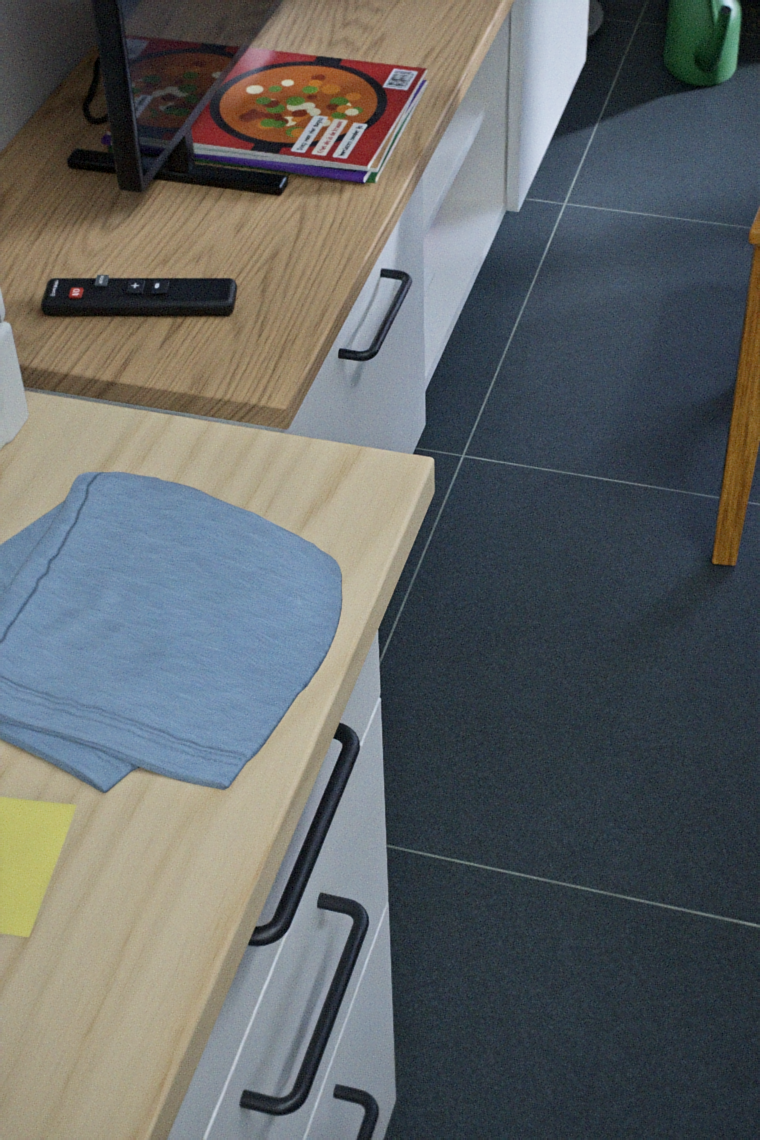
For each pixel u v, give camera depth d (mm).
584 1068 1561
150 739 859
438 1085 1553
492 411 2256
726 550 2014
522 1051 1576
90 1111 723
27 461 1034
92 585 924
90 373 1533
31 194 1755
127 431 1052
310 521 988
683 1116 1525
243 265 1651
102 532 940
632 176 2670
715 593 2000
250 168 1780
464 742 1846
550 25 2403
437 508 2121
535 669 1921
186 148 1736
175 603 915
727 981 1623
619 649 1939
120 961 776
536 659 1932
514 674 1916
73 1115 722
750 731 1846
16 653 891
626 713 1870
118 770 851
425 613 1989
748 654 1928
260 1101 975
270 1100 975
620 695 1889
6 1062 740
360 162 1742
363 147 1763
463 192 2406
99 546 937
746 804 1775
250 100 1841
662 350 2343
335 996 1023
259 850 819
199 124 1807
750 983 1621
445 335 2183
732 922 1671
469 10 2028
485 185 2389
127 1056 741
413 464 1022
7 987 768
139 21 1567
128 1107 724
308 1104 1152
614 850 1737
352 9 2038
